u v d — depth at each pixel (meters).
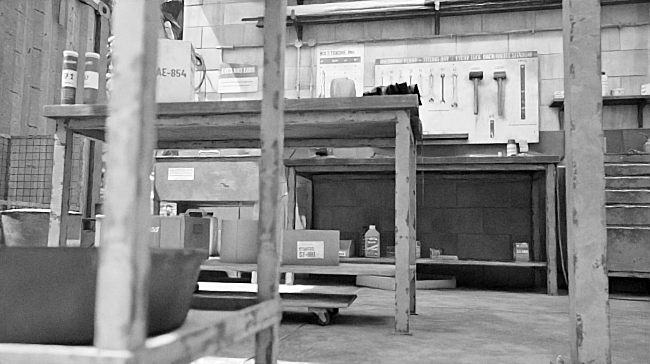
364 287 4.009
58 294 0.580
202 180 4.214
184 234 2.389
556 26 4.462
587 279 1.482
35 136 3.951
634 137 4.272
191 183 4.228
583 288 1.481
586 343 1.468
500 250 4.379
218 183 4.186
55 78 4.615
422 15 4.583
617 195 3.803
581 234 1.495
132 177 0.482
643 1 4.289
